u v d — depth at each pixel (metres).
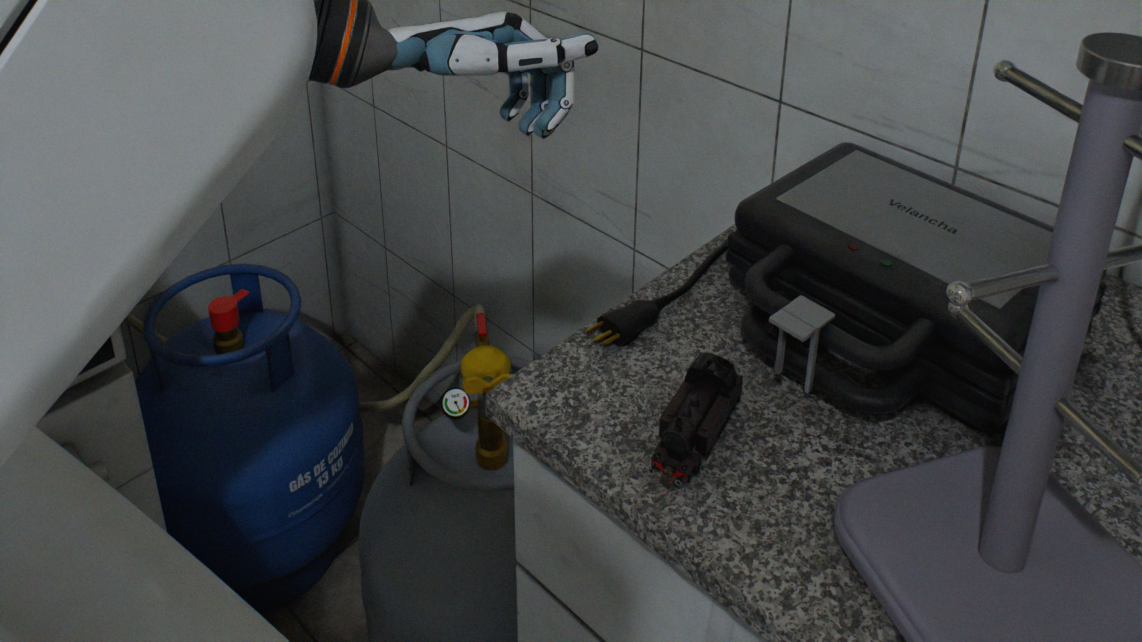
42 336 0.108
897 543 0.619
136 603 0.213
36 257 0.105
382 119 1.766
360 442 1.564
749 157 1.178
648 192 1.321
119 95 0.107
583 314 1.501
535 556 0.831
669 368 0.792
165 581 0.218
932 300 0.721
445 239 1.727
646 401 0.760
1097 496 0.675
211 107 0.116
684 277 0.898
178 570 0.223
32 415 0.111
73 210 0.107
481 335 1.344
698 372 0.726
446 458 1.303
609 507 0.690
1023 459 0.567
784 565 0.630
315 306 2.045
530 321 1.610
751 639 0.656
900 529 0.628
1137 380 0.774
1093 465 0.699
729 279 0.894
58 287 0.108
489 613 1.179
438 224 1.730
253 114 0.120
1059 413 0.545
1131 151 0.477
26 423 0.111
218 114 0.117
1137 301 0.860
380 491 1.319
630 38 1.264
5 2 0.096
